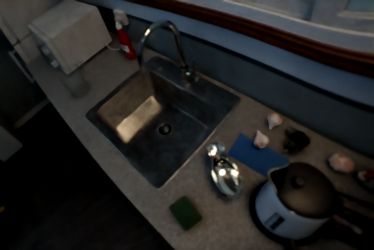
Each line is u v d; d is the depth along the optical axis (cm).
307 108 63.2
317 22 46.7
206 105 91.0
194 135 99.8
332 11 42.6
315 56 49.3
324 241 46.8
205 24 80.4
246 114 79.4
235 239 53.0
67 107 115.1
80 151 205.9
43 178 196.4
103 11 144.8
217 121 81.7
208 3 72.4
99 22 130.8
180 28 94.3
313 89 57.3
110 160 85.7
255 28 60.9
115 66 125.4
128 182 77.0
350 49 43.0
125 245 136.0
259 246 49.9
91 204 165.6
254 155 67.7
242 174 65.2
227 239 53.8
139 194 72.6
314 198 37.0
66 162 201.8
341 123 55.8
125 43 116.6
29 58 168.1
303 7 50.1
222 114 83.0
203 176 69.7
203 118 99.2
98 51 139.0
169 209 65.8
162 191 70.8
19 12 148.5
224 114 82.6
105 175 180.6
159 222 63.8
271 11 58.6
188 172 72.5
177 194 68.4
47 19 139.0
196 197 65.6
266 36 59.6
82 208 165.2
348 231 46.9
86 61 138.5
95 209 161.7
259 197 51.7
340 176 53.8
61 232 154.7
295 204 37.6
